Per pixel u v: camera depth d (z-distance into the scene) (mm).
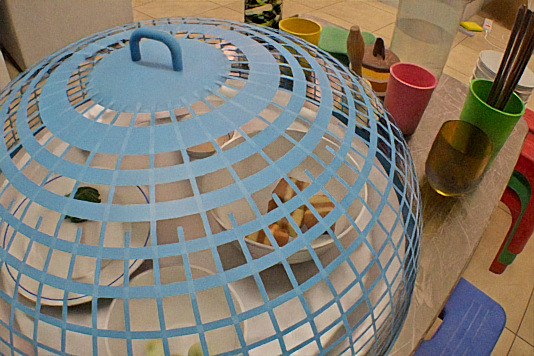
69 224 409
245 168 448
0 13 1370
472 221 459
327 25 868
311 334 344
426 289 387
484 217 465
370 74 591
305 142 273
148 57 317
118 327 290
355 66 517
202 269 321
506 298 863
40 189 225
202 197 230
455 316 573
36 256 372
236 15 2021
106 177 230
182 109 579
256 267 218
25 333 312
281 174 251
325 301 371
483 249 979
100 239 210
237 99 286
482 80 499
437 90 689
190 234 420
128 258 207
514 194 799
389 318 362
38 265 363
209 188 384
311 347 335
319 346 227
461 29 2137
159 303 200
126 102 271
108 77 295
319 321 355
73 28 1440
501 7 2311
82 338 321
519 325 803
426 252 423
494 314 572
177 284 206
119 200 431
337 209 252
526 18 382
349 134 296
